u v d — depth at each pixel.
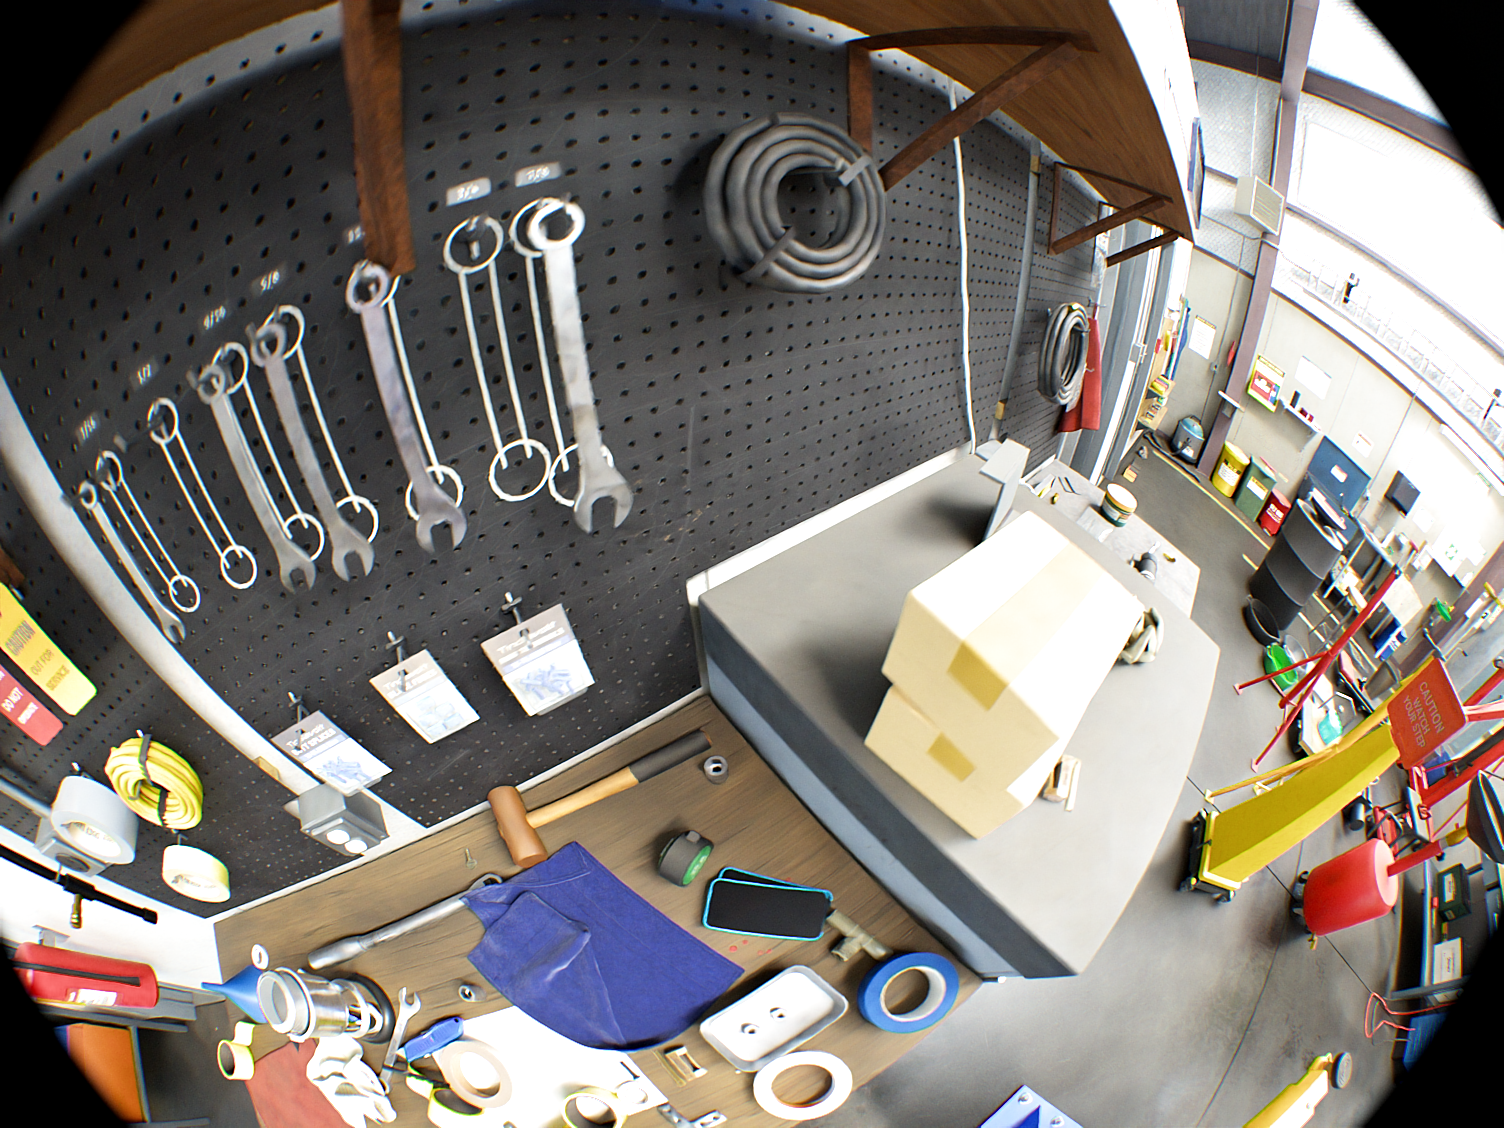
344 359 0.207
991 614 0.303
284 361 0.155
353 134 0.103
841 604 0.572
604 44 0.152
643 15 0.141
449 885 0.469
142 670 0.129
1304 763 0.646
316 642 0.290
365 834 0.383
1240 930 0.582
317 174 0.106
